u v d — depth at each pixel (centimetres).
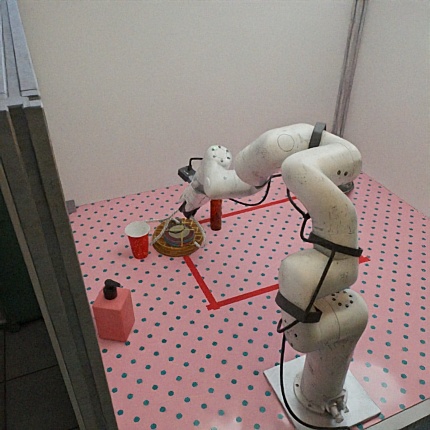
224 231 155.3
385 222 160.4
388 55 163.1
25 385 188.9
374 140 180.2
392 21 157.8
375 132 178.6
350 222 77.9
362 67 177.3
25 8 126.5
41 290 41.8
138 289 131.4
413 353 113.2
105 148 159.6
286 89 177.6
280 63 170.1
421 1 144.7
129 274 136.8
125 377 106.8
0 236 179.9
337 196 76.0
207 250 146.6
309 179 76.1
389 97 167.3
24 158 35.2
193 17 147.2
